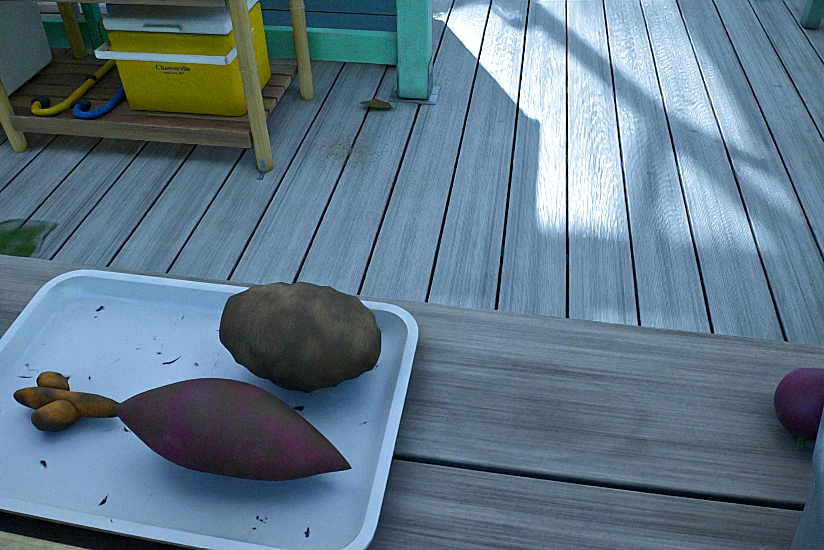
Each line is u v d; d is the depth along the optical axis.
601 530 0.417
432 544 0.413
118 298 0.564
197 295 0.552
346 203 1.707
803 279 1.484
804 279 1.484
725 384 0.499
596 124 1.978
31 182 1.797
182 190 1.758
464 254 1.559
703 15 2.582
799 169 1.803
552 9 2.622
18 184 1.792
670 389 0.497
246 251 1.575
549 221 1.645
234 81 1.764
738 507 0.426
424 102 2.074
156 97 1.831
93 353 0.526
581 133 1.942
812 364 0.512
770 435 0.466
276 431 0.416
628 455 0.457
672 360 0.517
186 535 0.395
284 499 0.434
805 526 0.273
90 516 0.403
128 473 0.448
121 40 1.732
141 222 1.661
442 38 2.431
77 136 1.968
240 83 1.784
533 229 1.623
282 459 0.413
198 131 1.760
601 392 0.496
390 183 1.768
